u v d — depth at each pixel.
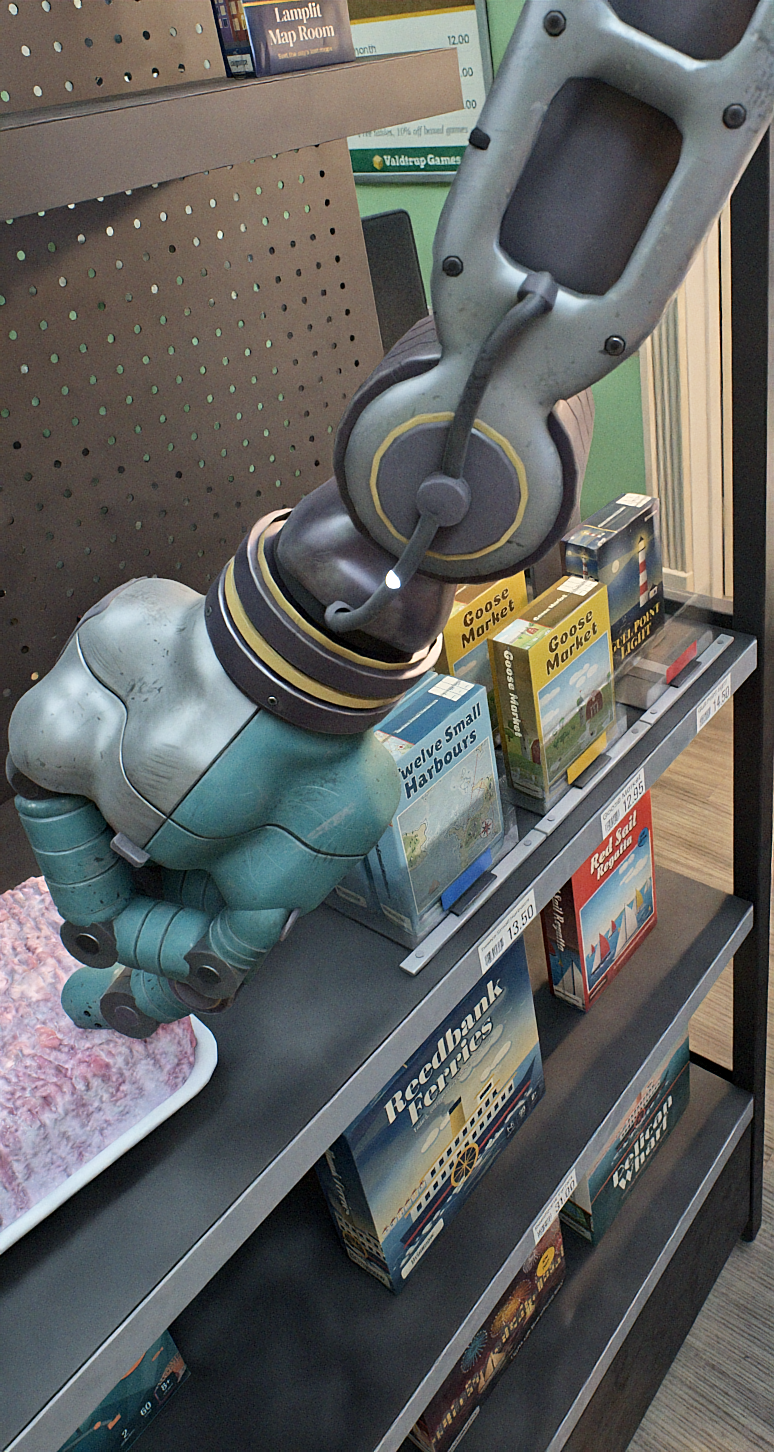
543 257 0.298
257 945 0.417
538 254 0.298
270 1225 0.829
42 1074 0.524
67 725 0.392
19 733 0.397
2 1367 0.463
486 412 0.310
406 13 2.385
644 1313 1.076
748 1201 1.311
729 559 2.752
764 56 0.257
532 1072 0.872
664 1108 1.147
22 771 0.396
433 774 0.625
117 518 0.854
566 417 0.321
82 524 0.830
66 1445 0.657
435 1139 0.766
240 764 0.379
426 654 0.396
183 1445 0.704
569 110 0.281
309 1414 0.712
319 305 0.974
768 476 0.832
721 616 0.924
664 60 0.260
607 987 0.993
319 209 0.948
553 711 0.720
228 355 0.905
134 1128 0.534
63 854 0.420
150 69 0.790
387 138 2.581
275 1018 0.613
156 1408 0.720
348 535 0.347
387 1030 0.597
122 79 0.774
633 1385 1.103
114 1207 0.522
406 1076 0.715
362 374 1.037
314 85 0.716
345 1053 0.586
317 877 0.417
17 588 0.798
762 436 0.813
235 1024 0.612
